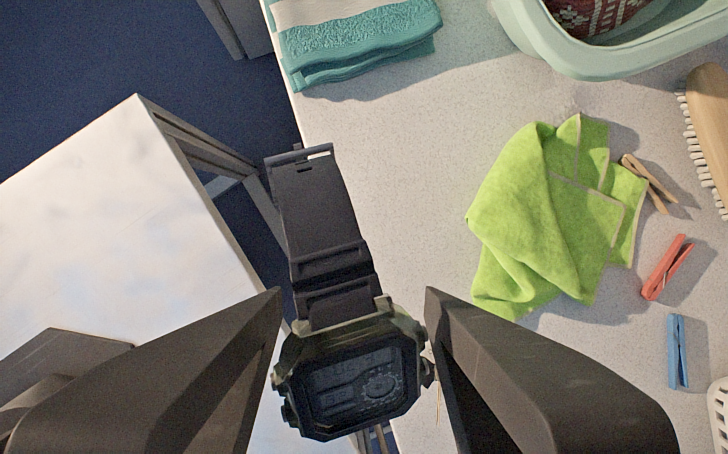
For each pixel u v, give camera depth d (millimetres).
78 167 501
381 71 479
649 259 522
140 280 513
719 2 423
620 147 512
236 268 524
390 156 484
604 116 508
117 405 72
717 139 483
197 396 83
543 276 483
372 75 478
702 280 530
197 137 725
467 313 118
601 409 73
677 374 532
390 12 455
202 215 517
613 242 510
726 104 481
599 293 517
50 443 66
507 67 494
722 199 503
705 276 530
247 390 116
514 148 475
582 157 495
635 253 519
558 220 494
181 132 609
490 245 480
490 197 469
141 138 507
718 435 520
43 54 1249
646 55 393
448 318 121
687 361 532
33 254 499
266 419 535
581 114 497
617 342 522
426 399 500
